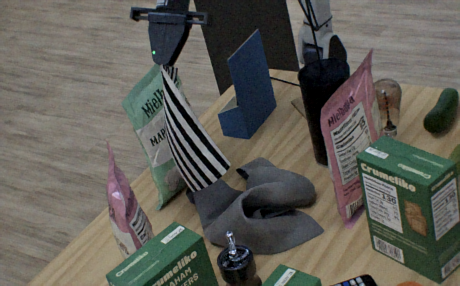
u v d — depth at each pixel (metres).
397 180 1.193
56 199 3.155
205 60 3.843
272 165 1.602
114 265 1.485
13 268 2.857
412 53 3.429
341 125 1.322
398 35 3.588
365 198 1.287
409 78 3.270
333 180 1.380
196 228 1.517
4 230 3.065
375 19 3.768
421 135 1.591
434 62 3.326
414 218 1.212
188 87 3.660
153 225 1.556
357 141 1.361
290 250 1.403
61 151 3.453
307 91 1.480
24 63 4.311
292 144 1.672
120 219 1.219
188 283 1.180
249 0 2.681
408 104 1.692
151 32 1.356
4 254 2.939
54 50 4.362
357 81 1.359
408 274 1.292
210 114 1.853
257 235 1.394
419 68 3.315
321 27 1.620
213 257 1.436
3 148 3.595
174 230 1.197
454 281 1.258
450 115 1.566
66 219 3.026
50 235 2.967
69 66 4.149
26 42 4.544
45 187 3.246
